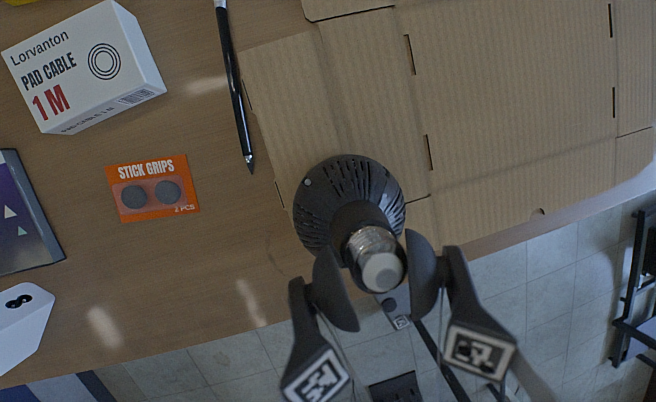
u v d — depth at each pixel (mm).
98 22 129
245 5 158
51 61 129
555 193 225
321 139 184
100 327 198
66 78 133
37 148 159
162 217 184
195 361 1113
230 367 1146
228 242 196
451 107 192
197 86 166
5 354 154
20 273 177
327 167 155
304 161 186
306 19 165
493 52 186
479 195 214
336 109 181
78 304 190
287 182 188
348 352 1216
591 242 1285
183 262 195
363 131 187
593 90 206
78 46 130
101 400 1039
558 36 189
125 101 151
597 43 196
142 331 204
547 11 183
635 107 217
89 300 191
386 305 969
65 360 201
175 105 167
